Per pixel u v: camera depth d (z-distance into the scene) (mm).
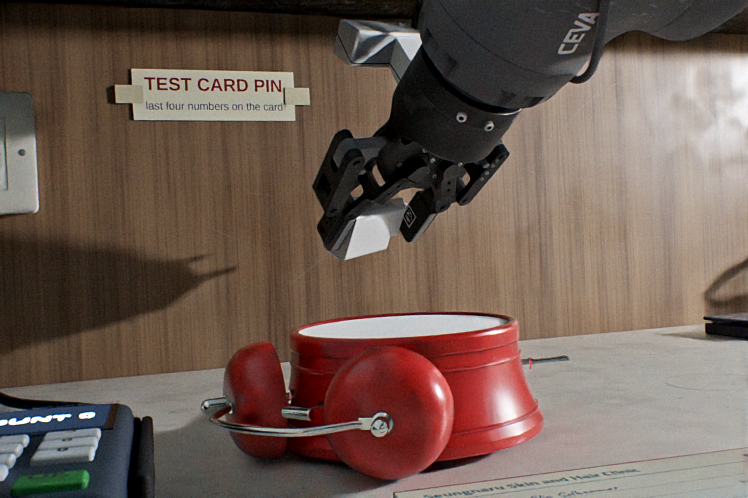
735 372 577
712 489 298
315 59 737
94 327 675
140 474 267
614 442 402
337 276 742
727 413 453
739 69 888
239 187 714
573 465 366
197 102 701
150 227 690
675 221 860
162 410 532
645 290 848
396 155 564
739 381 543
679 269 861
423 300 769
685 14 451
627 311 840
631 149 843
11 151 623
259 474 374
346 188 568
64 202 669
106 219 679
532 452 391
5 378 654
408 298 764
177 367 697
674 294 859
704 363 620
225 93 709
